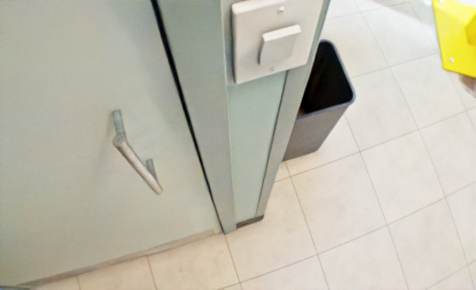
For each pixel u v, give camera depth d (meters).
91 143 0.431
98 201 0.632
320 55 1.223
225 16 0.310
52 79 0.298
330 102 1.298
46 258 0.926
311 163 1.515
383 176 1.496
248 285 1.378
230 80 0.413
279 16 0.316
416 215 1.445
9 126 0.332
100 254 1.094
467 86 1.621
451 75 1.638
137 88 0.363
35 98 0.312
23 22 0.227
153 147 0.505
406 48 1.677
